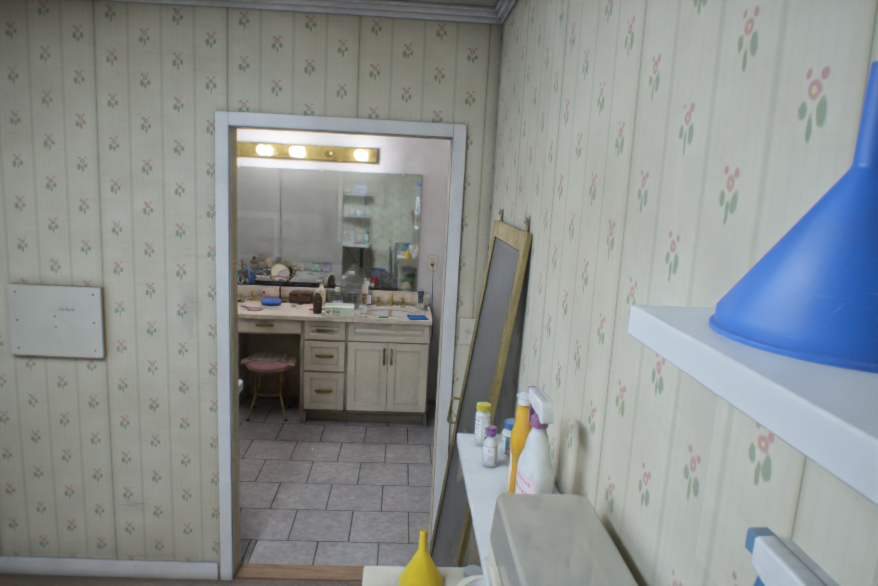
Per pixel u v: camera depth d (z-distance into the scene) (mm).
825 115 539
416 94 2521
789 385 265
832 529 508
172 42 2440
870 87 333
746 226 660
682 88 828
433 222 5058
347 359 4665
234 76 2474
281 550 3105
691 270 783
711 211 737
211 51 2453
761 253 630
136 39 2431
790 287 328
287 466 4014
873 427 219
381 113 2528
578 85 1342
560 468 1360
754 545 408
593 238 1194
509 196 2174
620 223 1048
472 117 2548
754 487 624
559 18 1539
